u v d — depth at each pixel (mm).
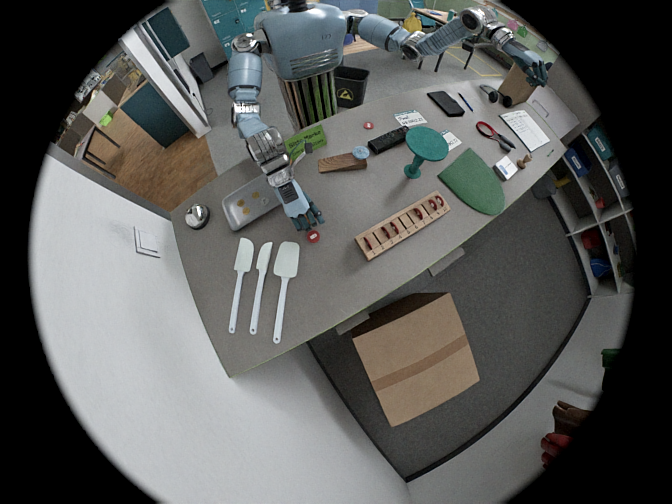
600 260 953
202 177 1663
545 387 895
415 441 1088
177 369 305
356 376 1244
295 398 677
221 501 146
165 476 114
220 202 541
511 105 587
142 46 554
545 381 947
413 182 516
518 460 517
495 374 1147
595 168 777
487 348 1203
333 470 495
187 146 1791
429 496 684
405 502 634
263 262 481
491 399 1099
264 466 304
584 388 511
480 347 1212
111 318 214
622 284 644
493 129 535
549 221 1362
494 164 518
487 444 860
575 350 874
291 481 319
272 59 516
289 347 448
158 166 1780
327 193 523
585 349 763
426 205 475
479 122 550
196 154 1743
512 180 503
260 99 1853
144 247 370
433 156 358
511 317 1231
